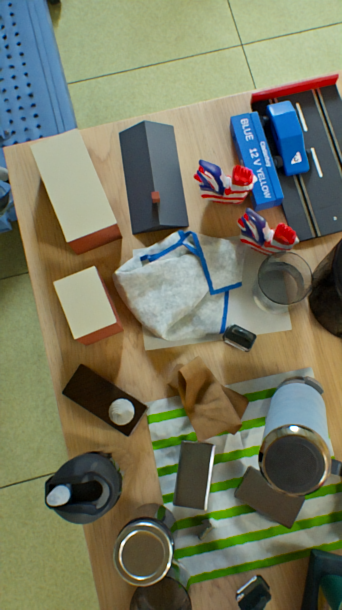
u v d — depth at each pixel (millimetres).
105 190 882
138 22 1787
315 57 1775
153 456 800
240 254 845
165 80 1746
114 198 879
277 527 783
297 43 1784
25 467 1498
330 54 1778
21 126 1509
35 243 861
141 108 1725
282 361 832
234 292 852
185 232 870
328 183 884
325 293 743
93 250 861
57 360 825
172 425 808
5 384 1542
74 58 1755
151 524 651
